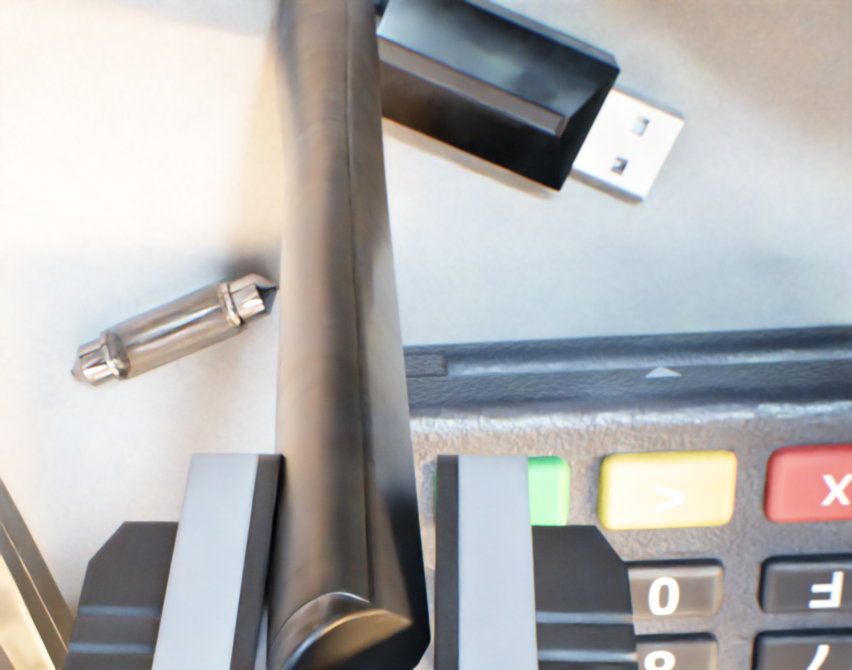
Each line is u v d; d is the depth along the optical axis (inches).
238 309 11.10
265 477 5.54
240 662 4.92
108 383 11.69
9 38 10.62
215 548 5.29
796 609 10.49
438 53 10.20
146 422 11.82
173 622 5.06
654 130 10.58
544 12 10.48
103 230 11.18
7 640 11.37
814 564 10.36
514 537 5.27
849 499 10.13
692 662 10.68
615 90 10.48
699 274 11.23
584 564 5.42
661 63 10.61
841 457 10.02
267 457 5.63
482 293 11.33
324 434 5.52
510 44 10.24
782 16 10.46
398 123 10.52
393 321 6.72
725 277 11.24
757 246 11.14
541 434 10.07
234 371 11.62
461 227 11.12
